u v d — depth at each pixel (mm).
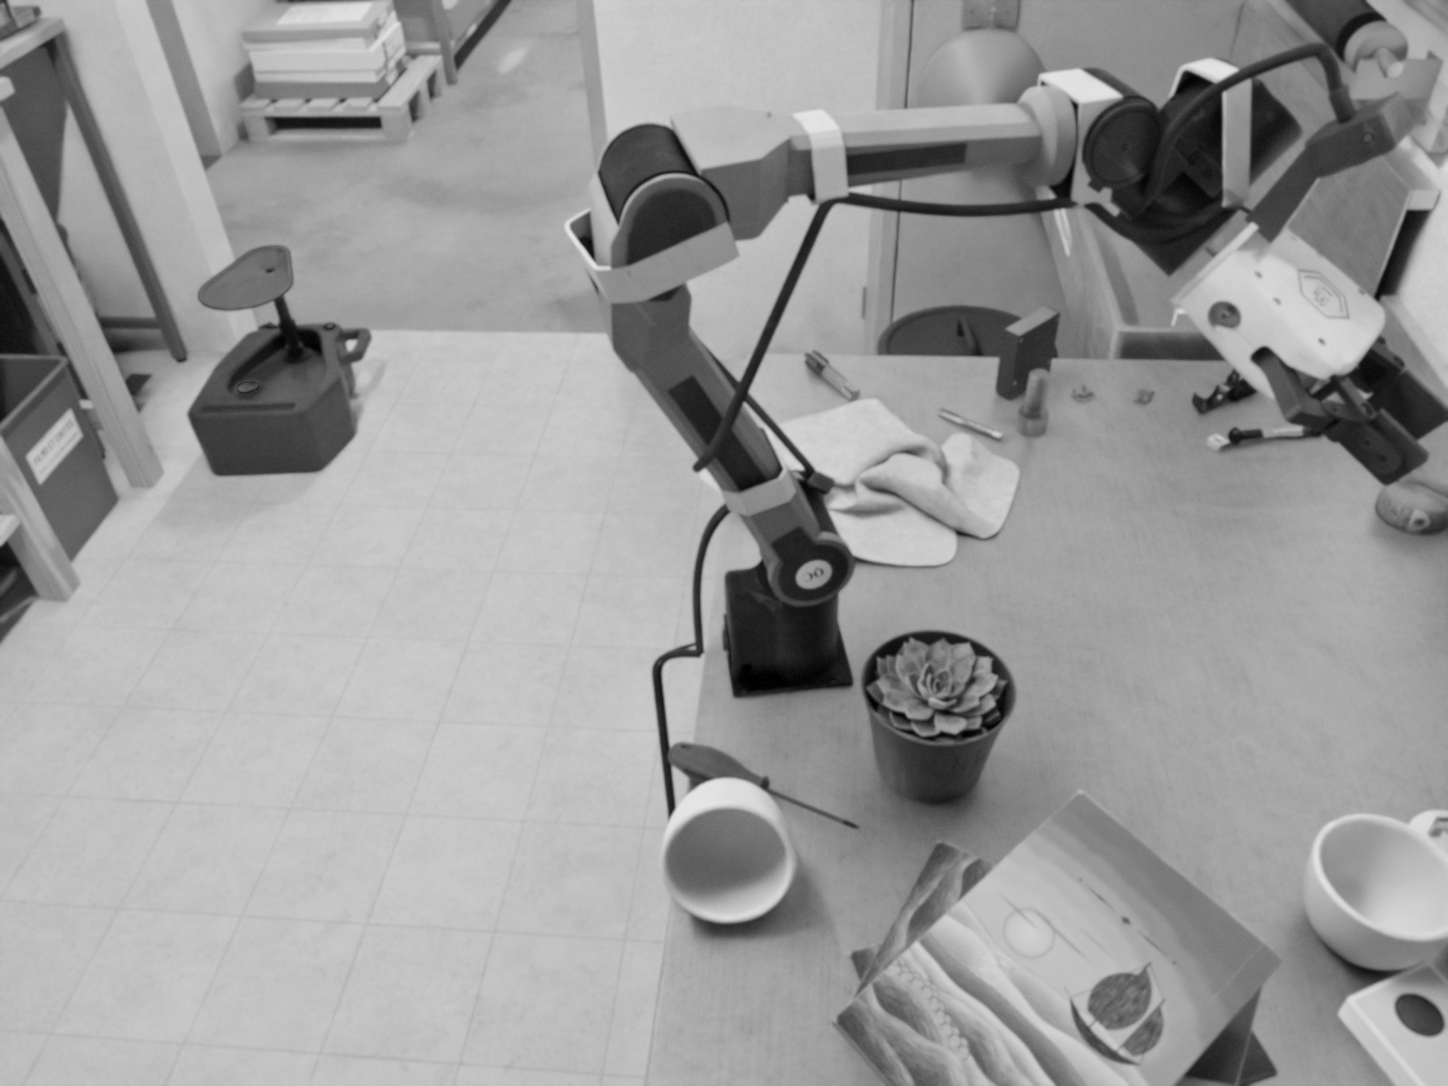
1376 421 680
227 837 1875
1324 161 639
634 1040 1594
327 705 2087
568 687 2100
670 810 1040
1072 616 936
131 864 1842
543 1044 1594
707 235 619
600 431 2717
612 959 1687
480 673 2134
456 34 4580
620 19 2416
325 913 1762
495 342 3047
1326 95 1308
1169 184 702
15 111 2669
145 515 2532
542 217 3624
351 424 2705
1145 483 1065
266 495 2573
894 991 588
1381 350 719
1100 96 653
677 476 2573
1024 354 1149
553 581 2321
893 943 663
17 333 2597
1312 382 696
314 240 3555
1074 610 941
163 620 2273
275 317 3192
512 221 3610
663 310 646
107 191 2713
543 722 2038
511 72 4680
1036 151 659
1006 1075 558
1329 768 812
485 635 2210
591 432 2716
